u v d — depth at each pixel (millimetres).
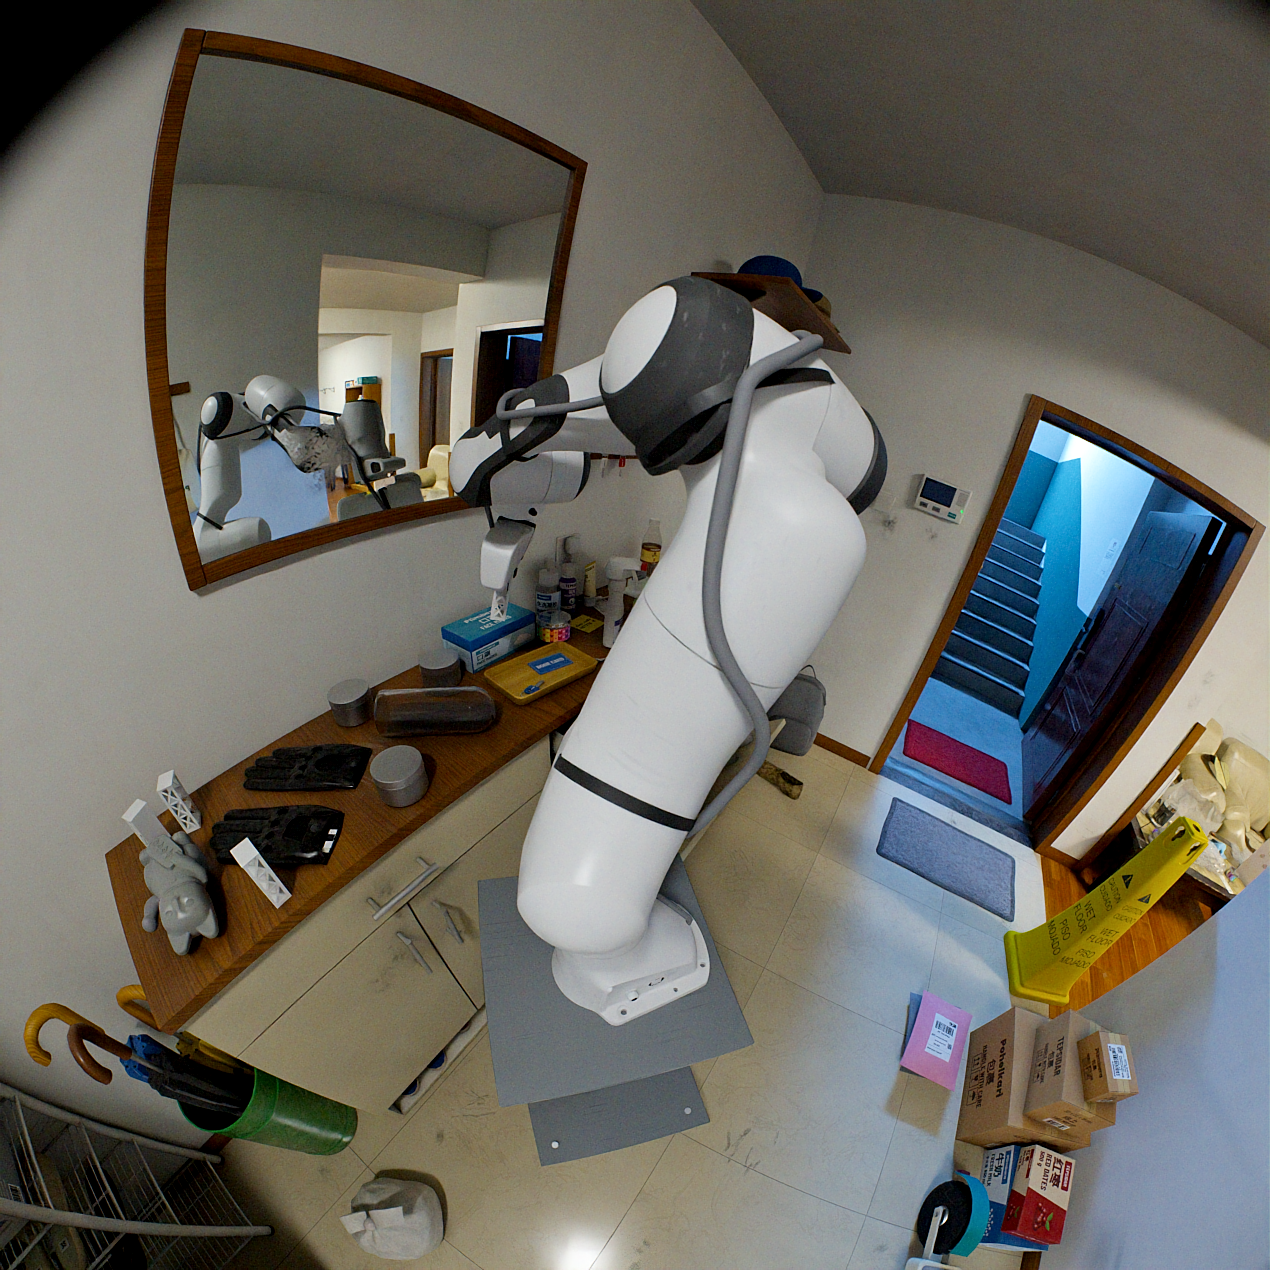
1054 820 2057
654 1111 999
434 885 664
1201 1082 594
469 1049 1013
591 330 776
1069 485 3838
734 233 903
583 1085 452
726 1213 816
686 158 603
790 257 1182
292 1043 432
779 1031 1259
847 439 242
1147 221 497
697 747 271
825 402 218
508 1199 736
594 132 421
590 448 371
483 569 590
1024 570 4168
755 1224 799
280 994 405
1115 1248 476
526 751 769
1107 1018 1068
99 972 298
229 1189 446
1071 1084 811
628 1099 1012
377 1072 639
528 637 955
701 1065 1137
